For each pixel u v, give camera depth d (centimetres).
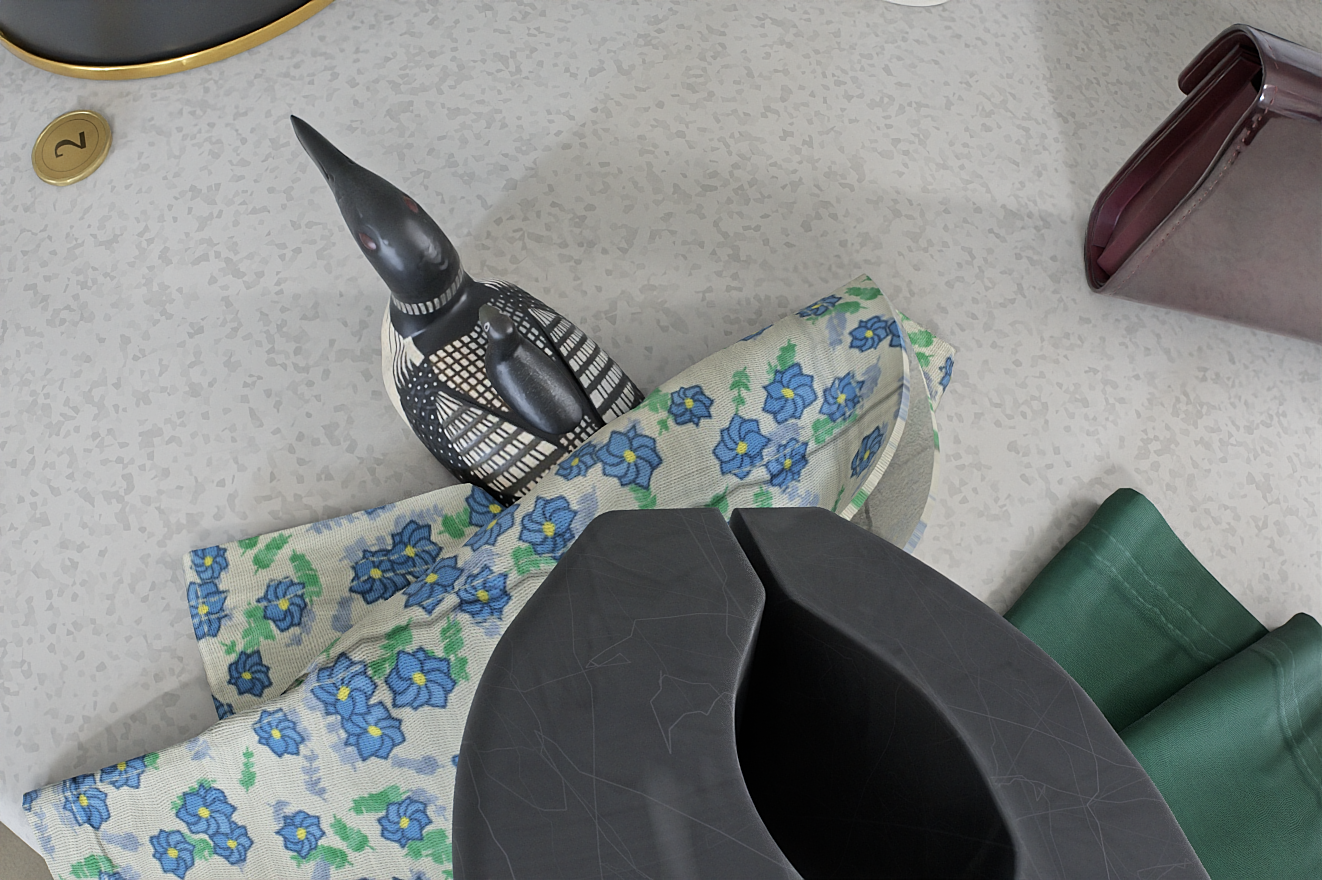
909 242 28.5
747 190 28.3
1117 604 25.2
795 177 28.7
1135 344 28.5
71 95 26.6
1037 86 31.3
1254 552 26.9
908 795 10.7
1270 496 27.6
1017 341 28.0
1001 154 30.1
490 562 21.0
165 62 26.6
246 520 23.6
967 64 31.1
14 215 25.2
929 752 10.3
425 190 27.0
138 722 21.6
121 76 26.7
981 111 30.5
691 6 30.3
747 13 30.5
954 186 29.4
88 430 23.6
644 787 8.9
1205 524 27.0
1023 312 28.3
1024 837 8.6
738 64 29.8
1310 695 24.8
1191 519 27.0
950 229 28.9
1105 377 28.0
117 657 22.0
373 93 27.8
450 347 23.2
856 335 22.9
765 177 28.6
